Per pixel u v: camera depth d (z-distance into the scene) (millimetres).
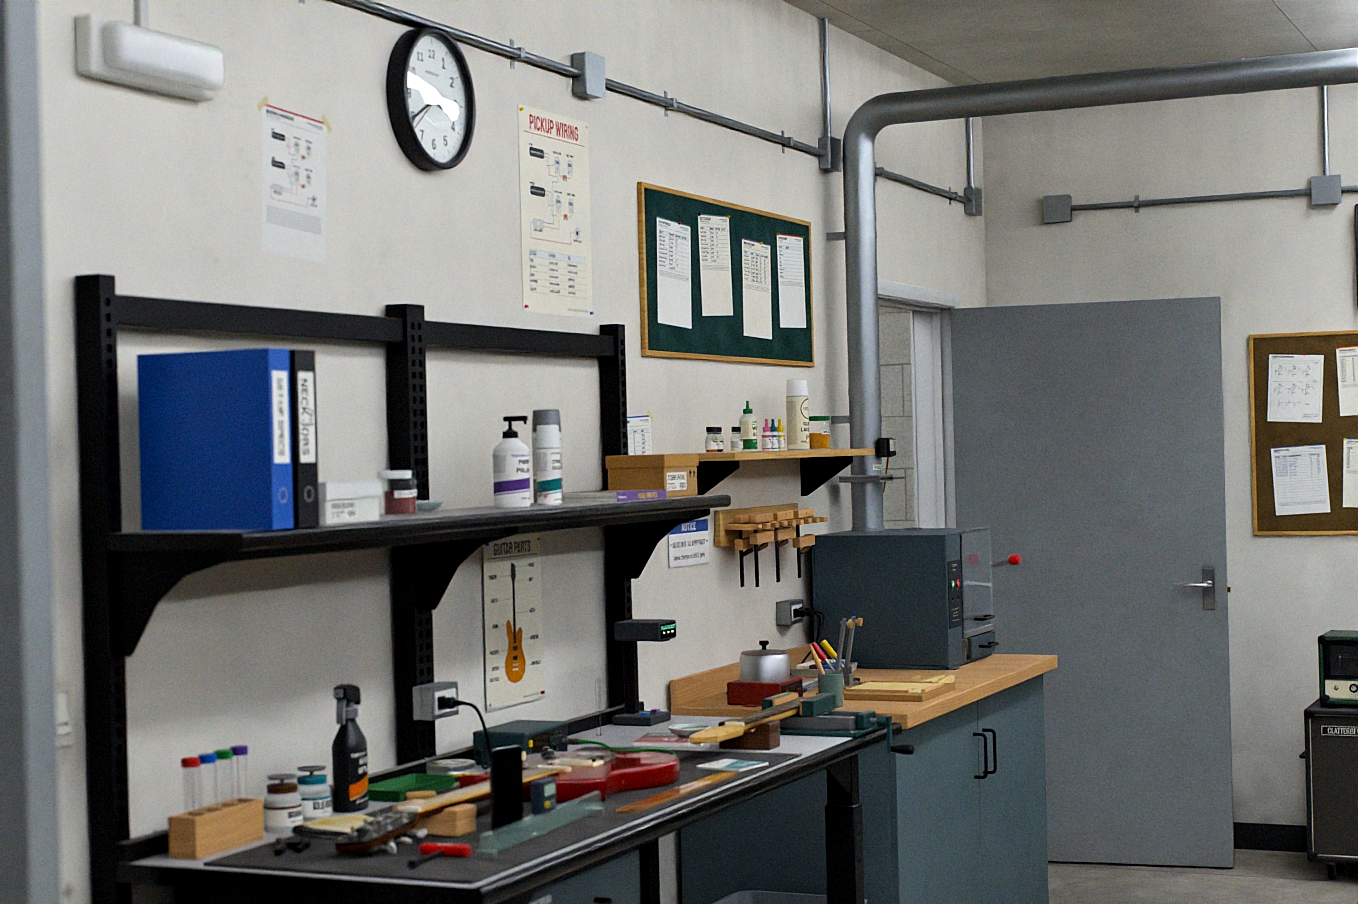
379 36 4440
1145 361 7774
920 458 8100
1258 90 6272
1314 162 7939
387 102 4459
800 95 6648
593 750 4668
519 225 4973
